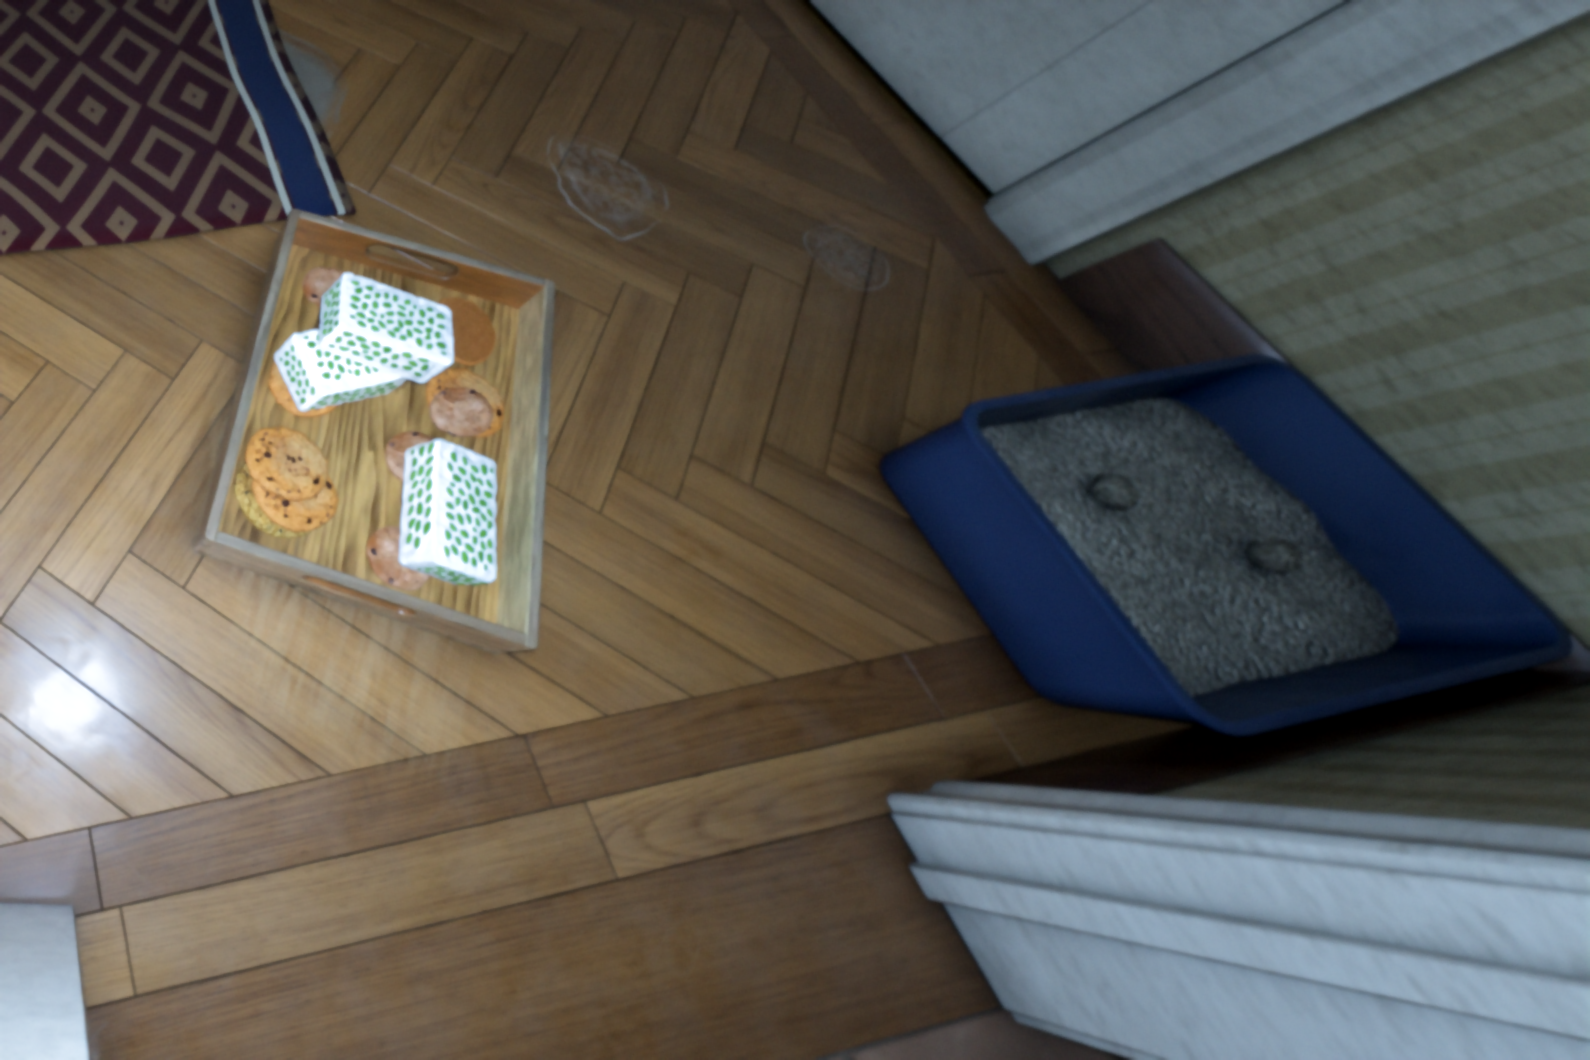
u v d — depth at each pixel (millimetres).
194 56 1032
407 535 683
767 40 1105
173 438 772
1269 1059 449
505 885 602
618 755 650
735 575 728
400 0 1115
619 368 832
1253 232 772
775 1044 562
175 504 740
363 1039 554
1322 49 708
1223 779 572
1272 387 744
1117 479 720
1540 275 632
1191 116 789
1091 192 868
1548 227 626
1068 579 643
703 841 622
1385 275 703
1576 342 622
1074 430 770
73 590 699
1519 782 474
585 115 1020
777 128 1020
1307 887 426
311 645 683
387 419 778
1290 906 433
